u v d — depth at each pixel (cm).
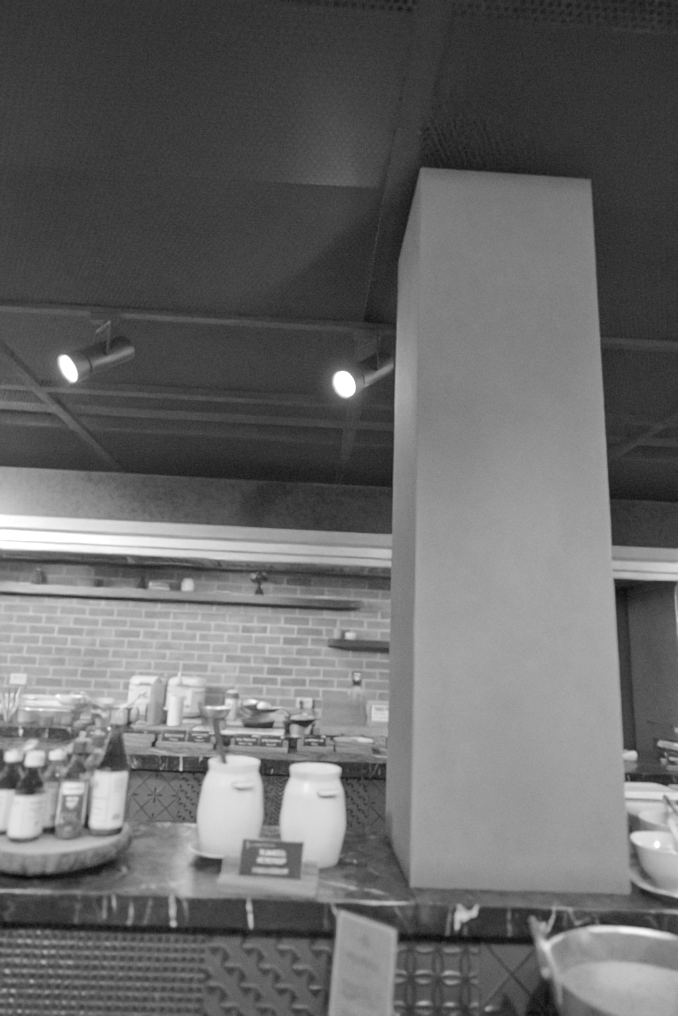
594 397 133.4
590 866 113.0
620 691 508.8
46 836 114.8
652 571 420.6
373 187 151.2
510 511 127.0
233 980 101.4
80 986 100.3
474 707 118.2
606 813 115.1
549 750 117.1
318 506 414.5
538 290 138.5
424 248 139.6
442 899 105.4
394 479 162.4
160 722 306.4
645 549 417.2
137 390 282.2
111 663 495.8
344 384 202.9
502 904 104.4
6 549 460.8
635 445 321.4
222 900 102.1
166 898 101.8
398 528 150.1
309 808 119.1
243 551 412.1
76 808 114.4
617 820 114.9
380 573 490.3
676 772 276.4
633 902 107.9
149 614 505.4
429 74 122.1
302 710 476.3
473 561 124.4
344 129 134.8
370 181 149.3
